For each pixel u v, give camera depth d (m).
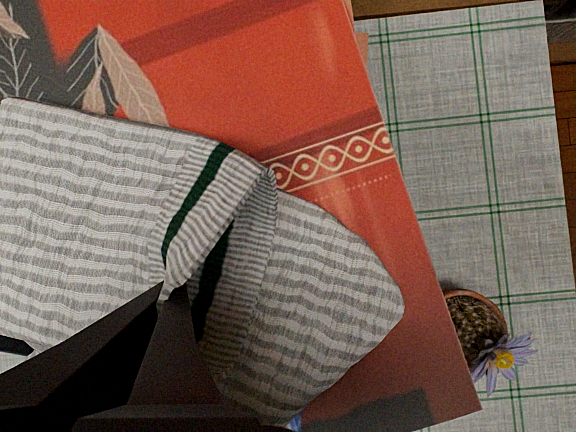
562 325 0.330
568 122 1.129
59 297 0.133
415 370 0.150
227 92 0.152
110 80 0.153
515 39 0.336
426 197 0.335
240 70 0.153
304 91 0.152
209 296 0.138
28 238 0.138
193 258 0.111
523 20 0.336
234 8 0.153
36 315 0.133
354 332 0.135
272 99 0.152
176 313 0.101
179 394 0.071
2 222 0.138
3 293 0.136
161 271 0.127
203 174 0.130
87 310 0.132
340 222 0.148
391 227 0.151
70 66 0.153
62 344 0.087
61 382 0.074
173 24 0.153
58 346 0.086
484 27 0.337
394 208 0.151
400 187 0.151
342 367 0.136
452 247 0.334
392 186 0.151
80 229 0.139
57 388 0.073
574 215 1.122
